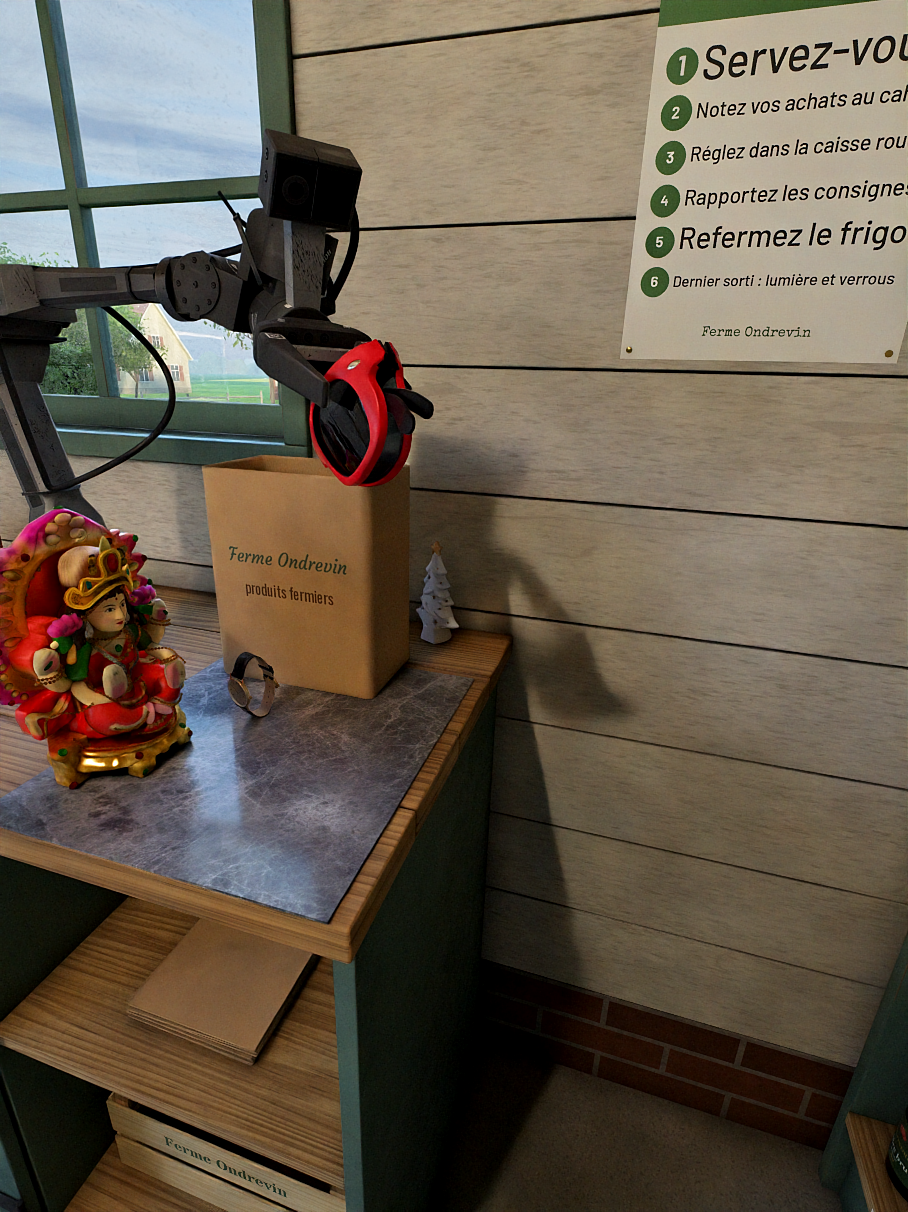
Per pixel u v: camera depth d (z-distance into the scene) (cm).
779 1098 107.0
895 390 69.6
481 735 89.6
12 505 115.6
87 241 101.5
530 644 93.2
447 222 77.7
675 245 71.2
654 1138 109.2
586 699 93.4
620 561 85.0
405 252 80.3
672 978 105.6
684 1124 111.4
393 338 84.4
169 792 55.9
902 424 70.5
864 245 66.1
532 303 77.8
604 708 93.0
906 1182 85.2
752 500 77.7
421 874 67.2
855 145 63.7
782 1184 103.4
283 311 50.1
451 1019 95.6
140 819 52.5
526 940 112.7
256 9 75.2
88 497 109.5
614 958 108.0
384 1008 60.2
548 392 80.8
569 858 103.9
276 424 101.0
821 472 74.4
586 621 89.3
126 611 57.9
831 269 67.6
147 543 108.9
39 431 70.3
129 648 59.3
